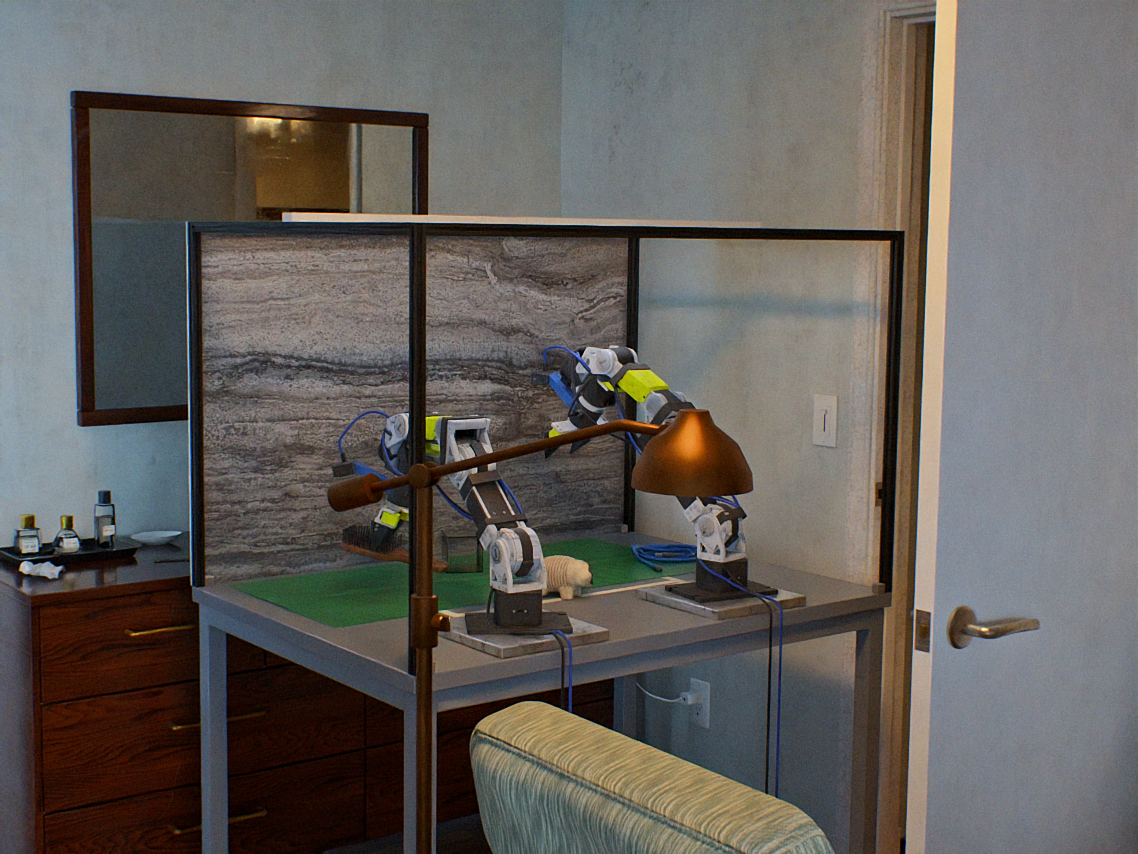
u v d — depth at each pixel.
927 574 2.369
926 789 2.395
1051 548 2.539
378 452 3.208
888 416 3.247
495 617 2.871
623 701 3.907
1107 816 2.713
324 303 3.373
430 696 2.263
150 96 3.714
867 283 3.612
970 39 2.297
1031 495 2.492
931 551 2.361
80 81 3.641
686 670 4.177
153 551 3.621
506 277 3.642
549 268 3.712
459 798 3.855
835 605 3.188
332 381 3.402
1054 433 2.515
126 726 3.329
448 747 3.821
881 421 3.636
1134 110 2.571
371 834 3.714
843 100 3.649
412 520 2.594
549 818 1.703
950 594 2.387
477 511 2.913
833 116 3.675
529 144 4.396
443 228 2.567
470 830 4.353
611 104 4.283
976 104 2.319
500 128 4.334
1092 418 2.577
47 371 3.658
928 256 2.334
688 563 3.538
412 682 2.616
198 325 3.191
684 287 4.100
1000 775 2.509
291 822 3.585
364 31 4.061
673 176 4.109
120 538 3.769
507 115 4.344
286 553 3.375
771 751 3.950
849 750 3.733
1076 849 2.663
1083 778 2.657
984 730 2.472
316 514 3.409
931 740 2.391
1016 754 2.531
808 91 3.731
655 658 2.931
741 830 1.487
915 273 3.658
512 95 4.348
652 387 3.224
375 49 4.085
